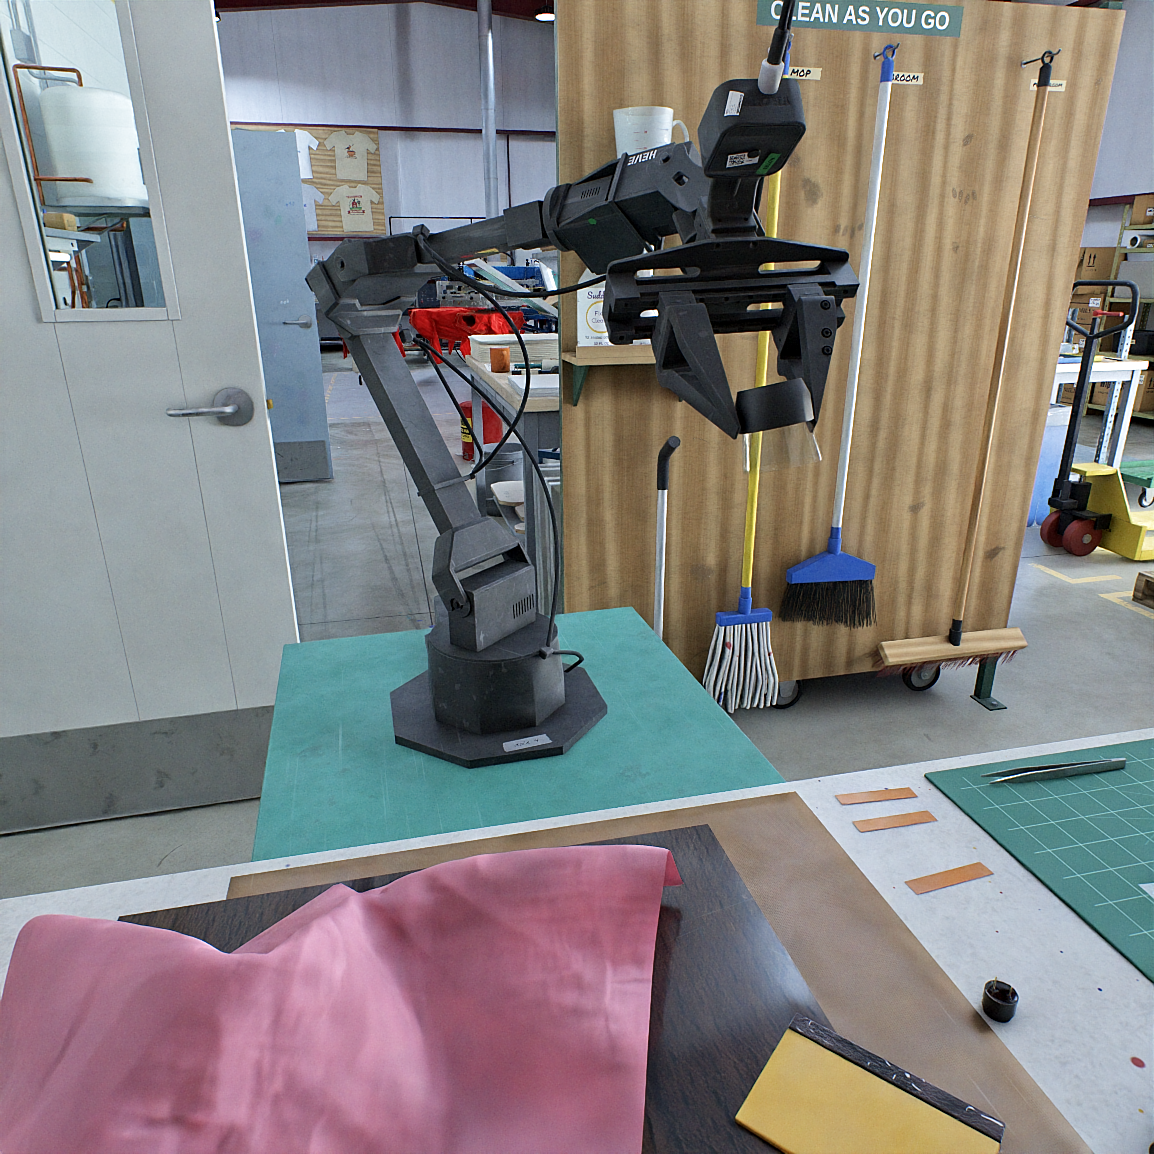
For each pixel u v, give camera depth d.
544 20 11.577
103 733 1.954
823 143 1.884
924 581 2.363
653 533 2.118
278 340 5.048
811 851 0.554
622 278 0.478
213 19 1.553
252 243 4.839
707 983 0.450
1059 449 4.195
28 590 1.807
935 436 2.210
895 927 0.489
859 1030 0.423
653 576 2.160
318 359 5.140
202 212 1.649
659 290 0.475
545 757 0.733
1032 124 1.902
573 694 0.823
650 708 0.814
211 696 1.989
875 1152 0.360
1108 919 0.490
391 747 0.750
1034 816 0.583
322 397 5.221
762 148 0.439
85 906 0.510
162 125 1.584
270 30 13.066
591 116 1.755
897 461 2.210
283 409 5.188
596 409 1.973
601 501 2.056
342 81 13.518
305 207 13.814
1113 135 7.563
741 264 0.491
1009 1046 0.414
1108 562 3.799
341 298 0.717
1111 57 1.969
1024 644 2.370
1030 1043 0.415
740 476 2.119
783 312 0.494
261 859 0.607
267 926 0.492
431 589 3.530
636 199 0.552
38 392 1.684
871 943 0.477
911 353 2.112
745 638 2.207
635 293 0.472
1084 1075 0.399
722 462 2.095
